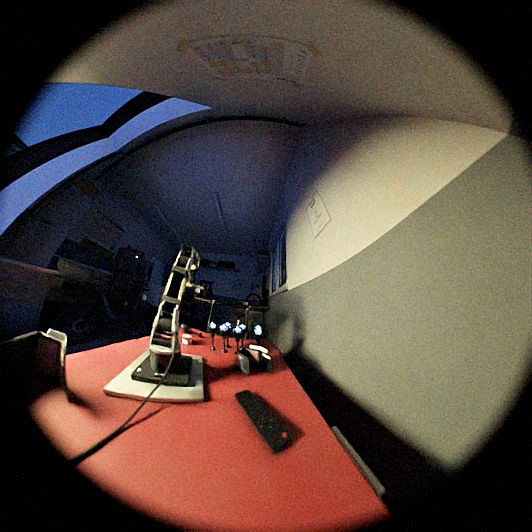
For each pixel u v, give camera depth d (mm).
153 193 1105
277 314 1368
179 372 92
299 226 900
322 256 535
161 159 605
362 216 257
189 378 94
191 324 2354
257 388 132
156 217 1785
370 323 177
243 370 203
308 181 681
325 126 266
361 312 227
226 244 3473
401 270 119
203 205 1872
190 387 71
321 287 510
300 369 442
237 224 2572
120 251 877
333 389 153
